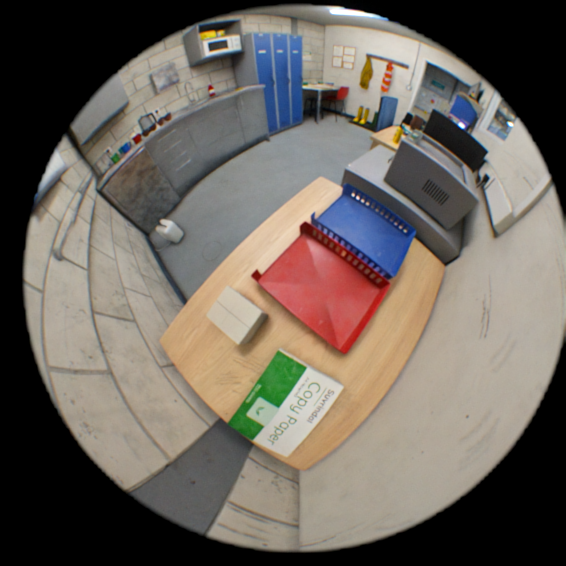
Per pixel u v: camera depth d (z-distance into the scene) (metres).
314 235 0.575
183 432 0.238
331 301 0.495
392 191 0.545
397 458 0.162
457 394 0.175
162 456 0.119
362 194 0.578
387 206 0.595
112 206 0.771
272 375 0.385
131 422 0.133
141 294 0.613
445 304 0.429
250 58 0.616
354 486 0.151
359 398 0.398
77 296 0.183
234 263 0.544
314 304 0.493
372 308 0.454
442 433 0.131
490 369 0.129
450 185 0.344
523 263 0.120
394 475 0.121
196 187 1.559
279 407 0.355
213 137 1.223
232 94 0.888
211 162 1.459
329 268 0.530
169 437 0.188
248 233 1.308
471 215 0.461
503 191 0.193
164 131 0.753
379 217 0.601
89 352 0.148
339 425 0.369
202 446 0.238
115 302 0.379
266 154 1.716
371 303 0.490
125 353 0.284
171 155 1.010
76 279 0.198
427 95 3.756
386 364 0.430
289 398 0.364
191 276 1.193
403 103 1.343
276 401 0.360
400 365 0.425
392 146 0.666
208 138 1.188
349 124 2.162
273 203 1.411
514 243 0.162
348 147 1.792
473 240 0.399
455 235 0.485
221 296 0.416
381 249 0.552
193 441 0.234
